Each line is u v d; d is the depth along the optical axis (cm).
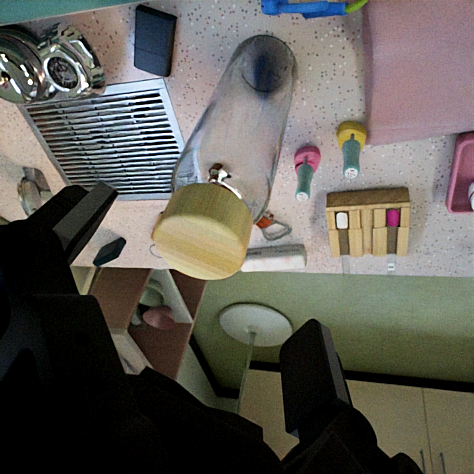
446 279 154.5
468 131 37.0
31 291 7.5
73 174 53.0
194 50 37.1
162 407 7.5
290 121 40.2
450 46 30.3
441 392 200.4
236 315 201.1
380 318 181.8
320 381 12.3
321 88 37.1
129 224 57.5
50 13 32.5
